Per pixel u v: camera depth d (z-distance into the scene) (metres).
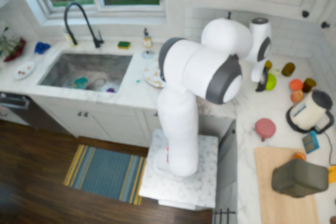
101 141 1.907
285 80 1.090
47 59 1.352
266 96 1.025
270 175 0.751
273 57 1.219
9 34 1.498
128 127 1.416
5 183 1.651
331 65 0.939
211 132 1.217
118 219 1.467
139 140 1.632
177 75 0.393
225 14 1.075
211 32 0.385
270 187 0.722
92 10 1.369
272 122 0.864
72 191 1.613
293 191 0.568
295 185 0.537
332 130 0.869
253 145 0.861
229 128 1.195
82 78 1.468
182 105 0.389
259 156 0.805
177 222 1.436
